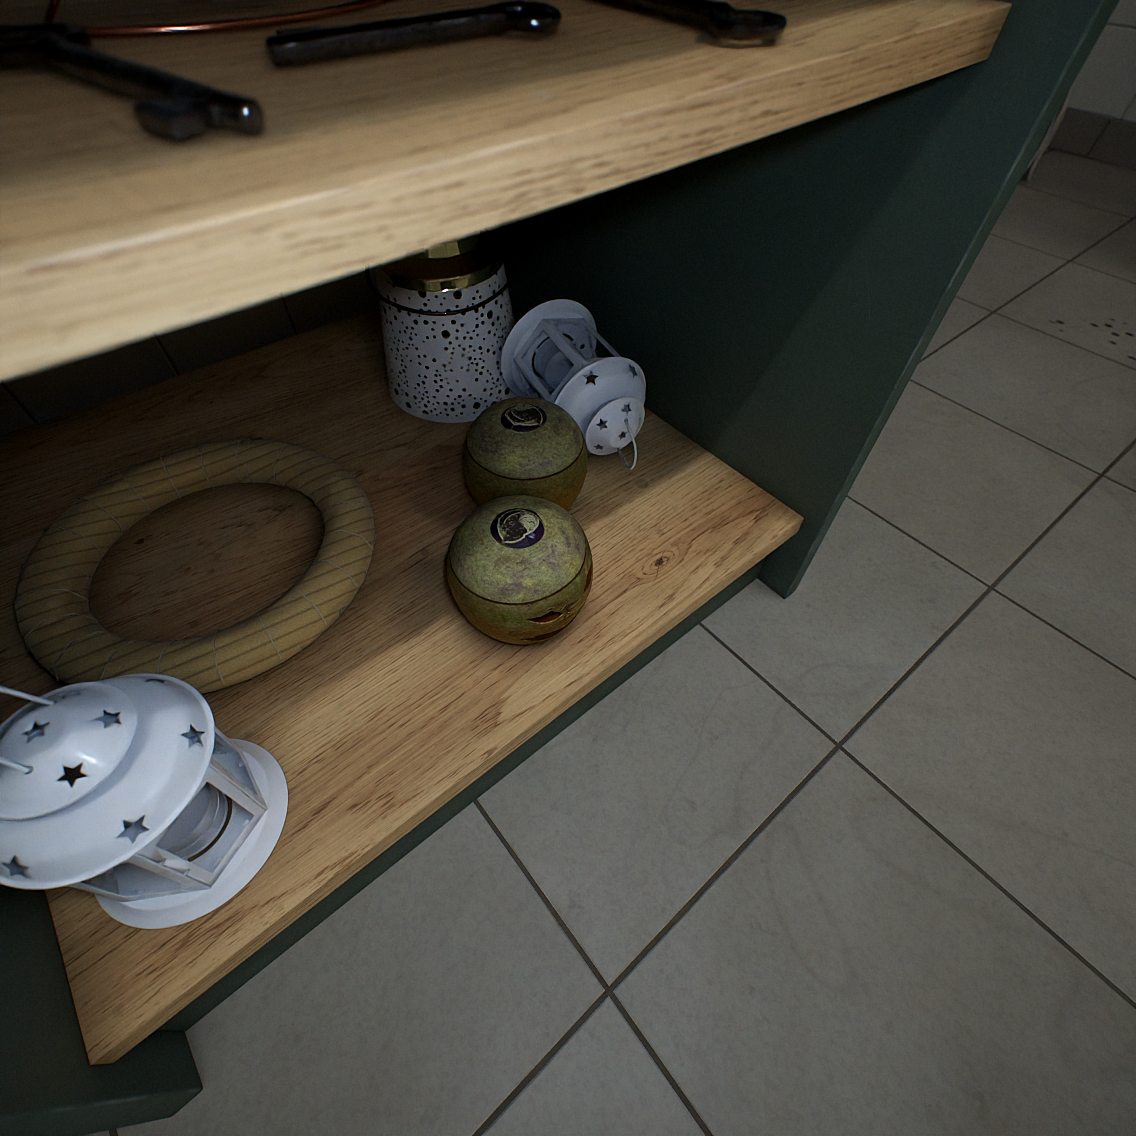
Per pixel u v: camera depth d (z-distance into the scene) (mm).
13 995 316
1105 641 661
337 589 491
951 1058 440
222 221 152
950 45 305
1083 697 618
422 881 501
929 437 870
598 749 573
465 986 458
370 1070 428
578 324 645
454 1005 451
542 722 471
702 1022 448
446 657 494
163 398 697
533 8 275
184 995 358
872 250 427
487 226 199
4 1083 283
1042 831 537
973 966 474
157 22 263
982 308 1095
